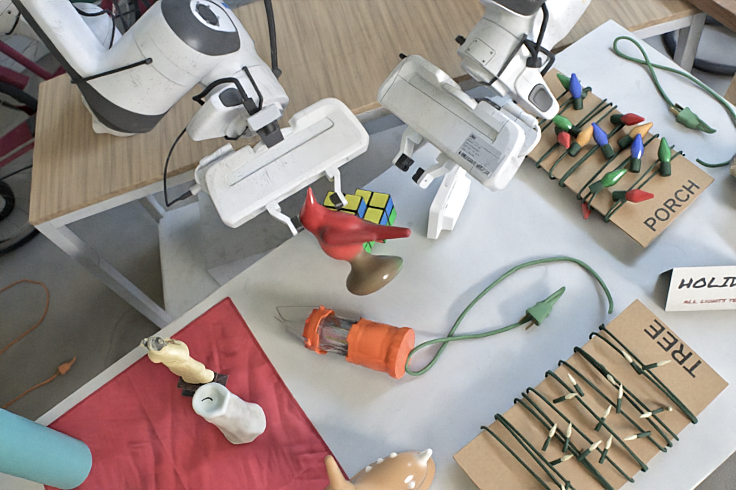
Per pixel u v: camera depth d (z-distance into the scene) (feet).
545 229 2.883
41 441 2.453
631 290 2.671
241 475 2.633
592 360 2.450
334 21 4.007
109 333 5.982
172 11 2.146
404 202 3.095
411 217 3.049
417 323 2.798
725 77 5.955
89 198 3.730
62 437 2.625
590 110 3.030
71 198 3.762
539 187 2.989
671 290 2.518
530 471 2.306
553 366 2.593
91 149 3.920
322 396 2.729
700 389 2.346
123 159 3.818
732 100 4.391
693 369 2.385
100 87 2.270
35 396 5.825
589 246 2.802
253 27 4.137
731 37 6.166
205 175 2.480
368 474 2.360
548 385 2.477
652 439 2.286
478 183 3.063
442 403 2.615
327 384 2.750
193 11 2.186
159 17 2.142
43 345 6.073
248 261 5.119
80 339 6.017
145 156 3.790
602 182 2.768
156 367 2.945
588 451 2.287
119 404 2.893
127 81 2.237
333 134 2.513
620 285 2.692
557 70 3.181
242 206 2.466
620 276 2.710
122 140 3.897
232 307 3.012
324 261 3.032
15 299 6.409
